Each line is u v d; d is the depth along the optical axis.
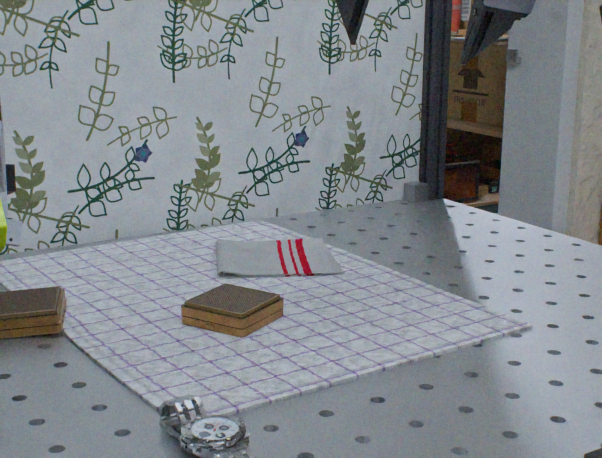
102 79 1.193
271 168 1.351
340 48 1.368
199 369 0.820
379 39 1.400
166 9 1.217
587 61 1.735
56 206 1.197
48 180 1.185
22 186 1.169
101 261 1.135
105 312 0.960
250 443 0.696
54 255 1.159
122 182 1.237
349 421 0.732
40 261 1.134
